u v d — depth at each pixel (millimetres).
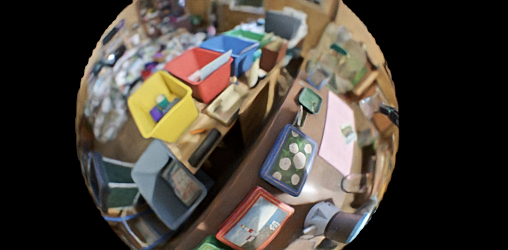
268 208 183
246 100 550
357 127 1206
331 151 282
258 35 791
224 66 511
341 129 319
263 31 801
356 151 1012
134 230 449
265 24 718
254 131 1052
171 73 526
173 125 432
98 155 265
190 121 541
